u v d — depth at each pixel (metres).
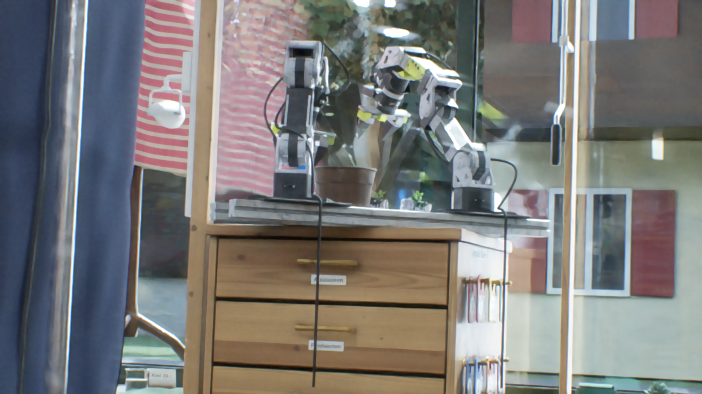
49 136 1.476
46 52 1.470
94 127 1.593
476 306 2.928
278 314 3.019
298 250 3.017
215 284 3.078
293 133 2.949
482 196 3.112
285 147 2.935
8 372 1.428
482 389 3.074
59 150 1.450
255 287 3.043
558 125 3.222
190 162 3.156
